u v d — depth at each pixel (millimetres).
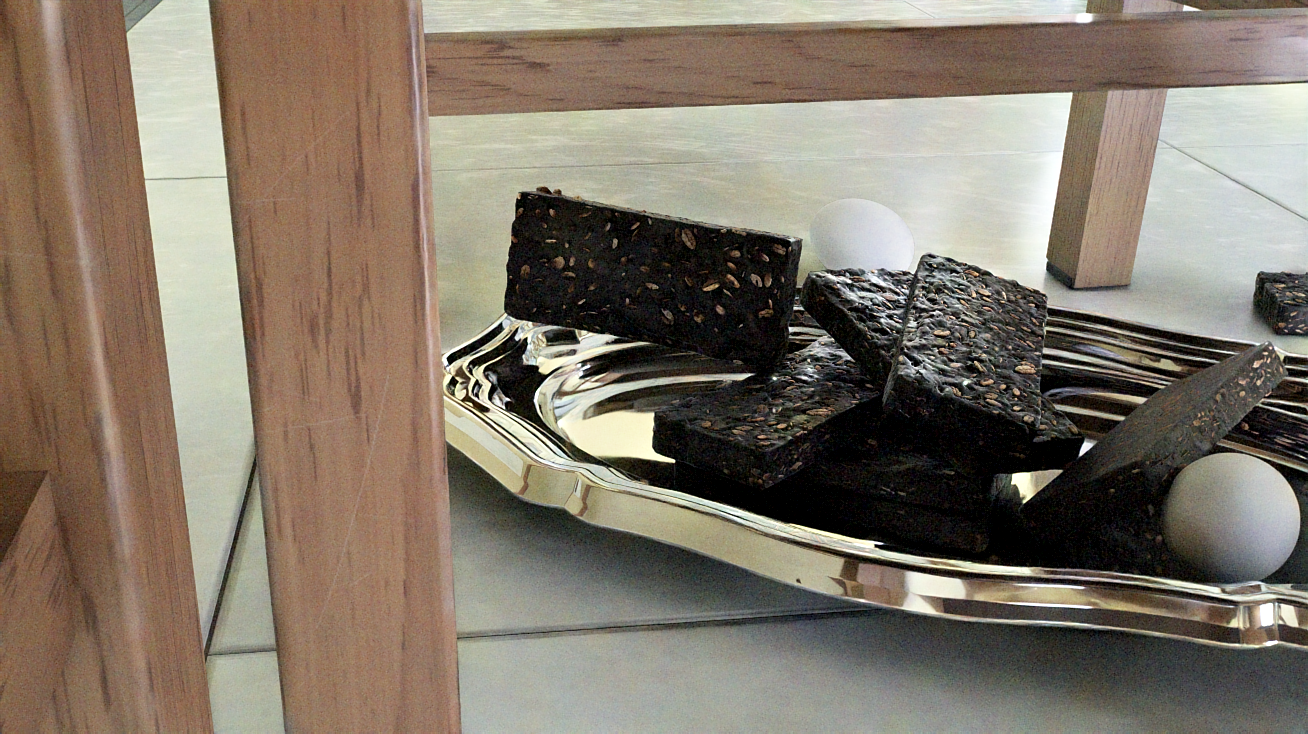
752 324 634
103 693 205
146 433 207
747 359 636
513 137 1139
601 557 547
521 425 583
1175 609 463
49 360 188
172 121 1185
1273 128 1174
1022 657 487
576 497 537
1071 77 521
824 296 636
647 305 650
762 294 630
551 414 651
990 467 567
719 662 484
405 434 286
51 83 176
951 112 1222
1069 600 469
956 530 565
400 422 285
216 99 1259
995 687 471
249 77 258
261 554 548
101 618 201
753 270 630
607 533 564
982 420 547
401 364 281
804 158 1083
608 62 490
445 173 1042
